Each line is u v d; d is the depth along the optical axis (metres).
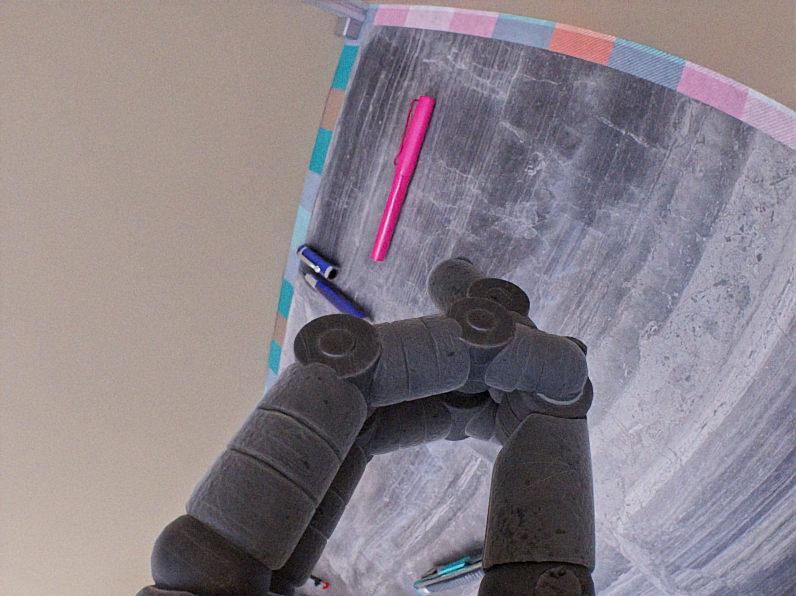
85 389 0.312
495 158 0.250
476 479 0.298
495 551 0.077
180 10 0.211
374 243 0.320
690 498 0.182
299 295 0.427
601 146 0.201
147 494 0.446
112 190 0.253
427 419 0.121
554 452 0.089
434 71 0.269
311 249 0.391
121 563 0.464
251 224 0.375
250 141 0.324
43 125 0.184
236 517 0.061
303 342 0.097
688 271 0.179
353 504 0.423
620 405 0.215
